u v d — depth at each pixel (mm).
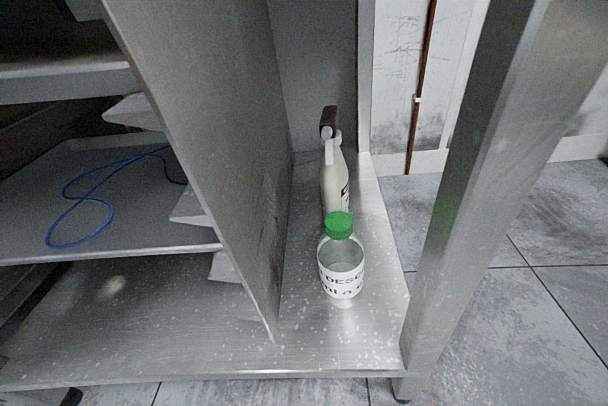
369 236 580
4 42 476
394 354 406
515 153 149
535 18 110
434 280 239
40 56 363
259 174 416
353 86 825
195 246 318
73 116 635
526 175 159
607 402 497
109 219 408
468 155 164
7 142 510
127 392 594
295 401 541
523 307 624
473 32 724
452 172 187
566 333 578
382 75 802
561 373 531
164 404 568
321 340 434
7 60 359
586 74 123
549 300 630
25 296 519
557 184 899
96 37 462
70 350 476
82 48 385
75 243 377
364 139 797
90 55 338
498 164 154
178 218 248
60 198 473
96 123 693
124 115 183
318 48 759
